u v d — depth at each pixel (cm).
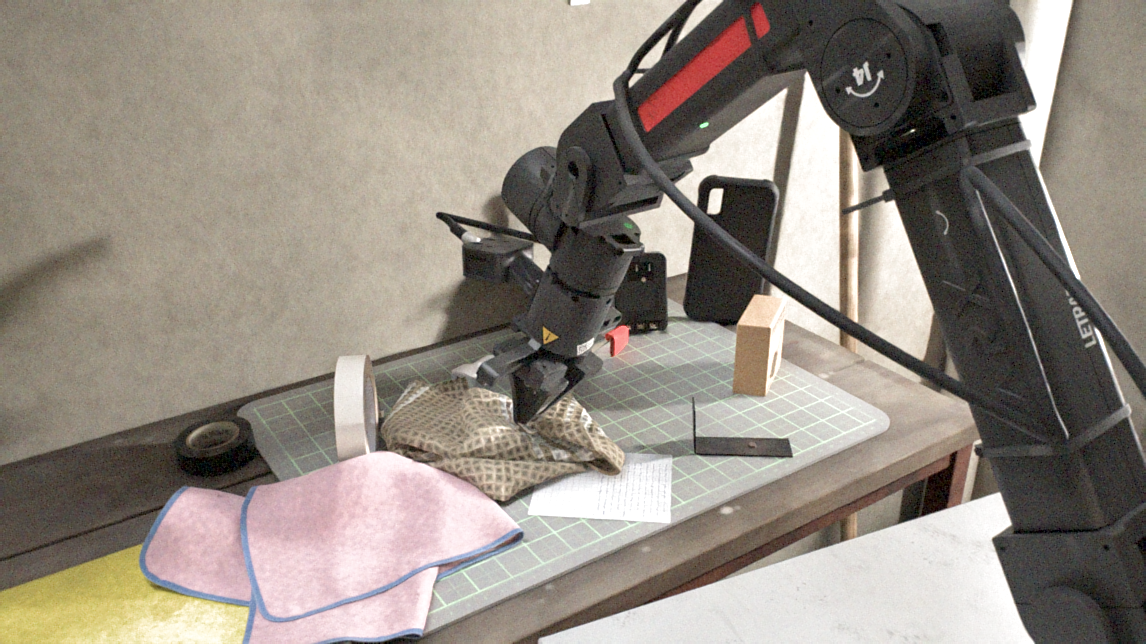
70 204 76.6
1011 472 44.8
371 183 90.3
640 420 85.1
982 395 41.3
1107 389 43.9
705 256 99.8
